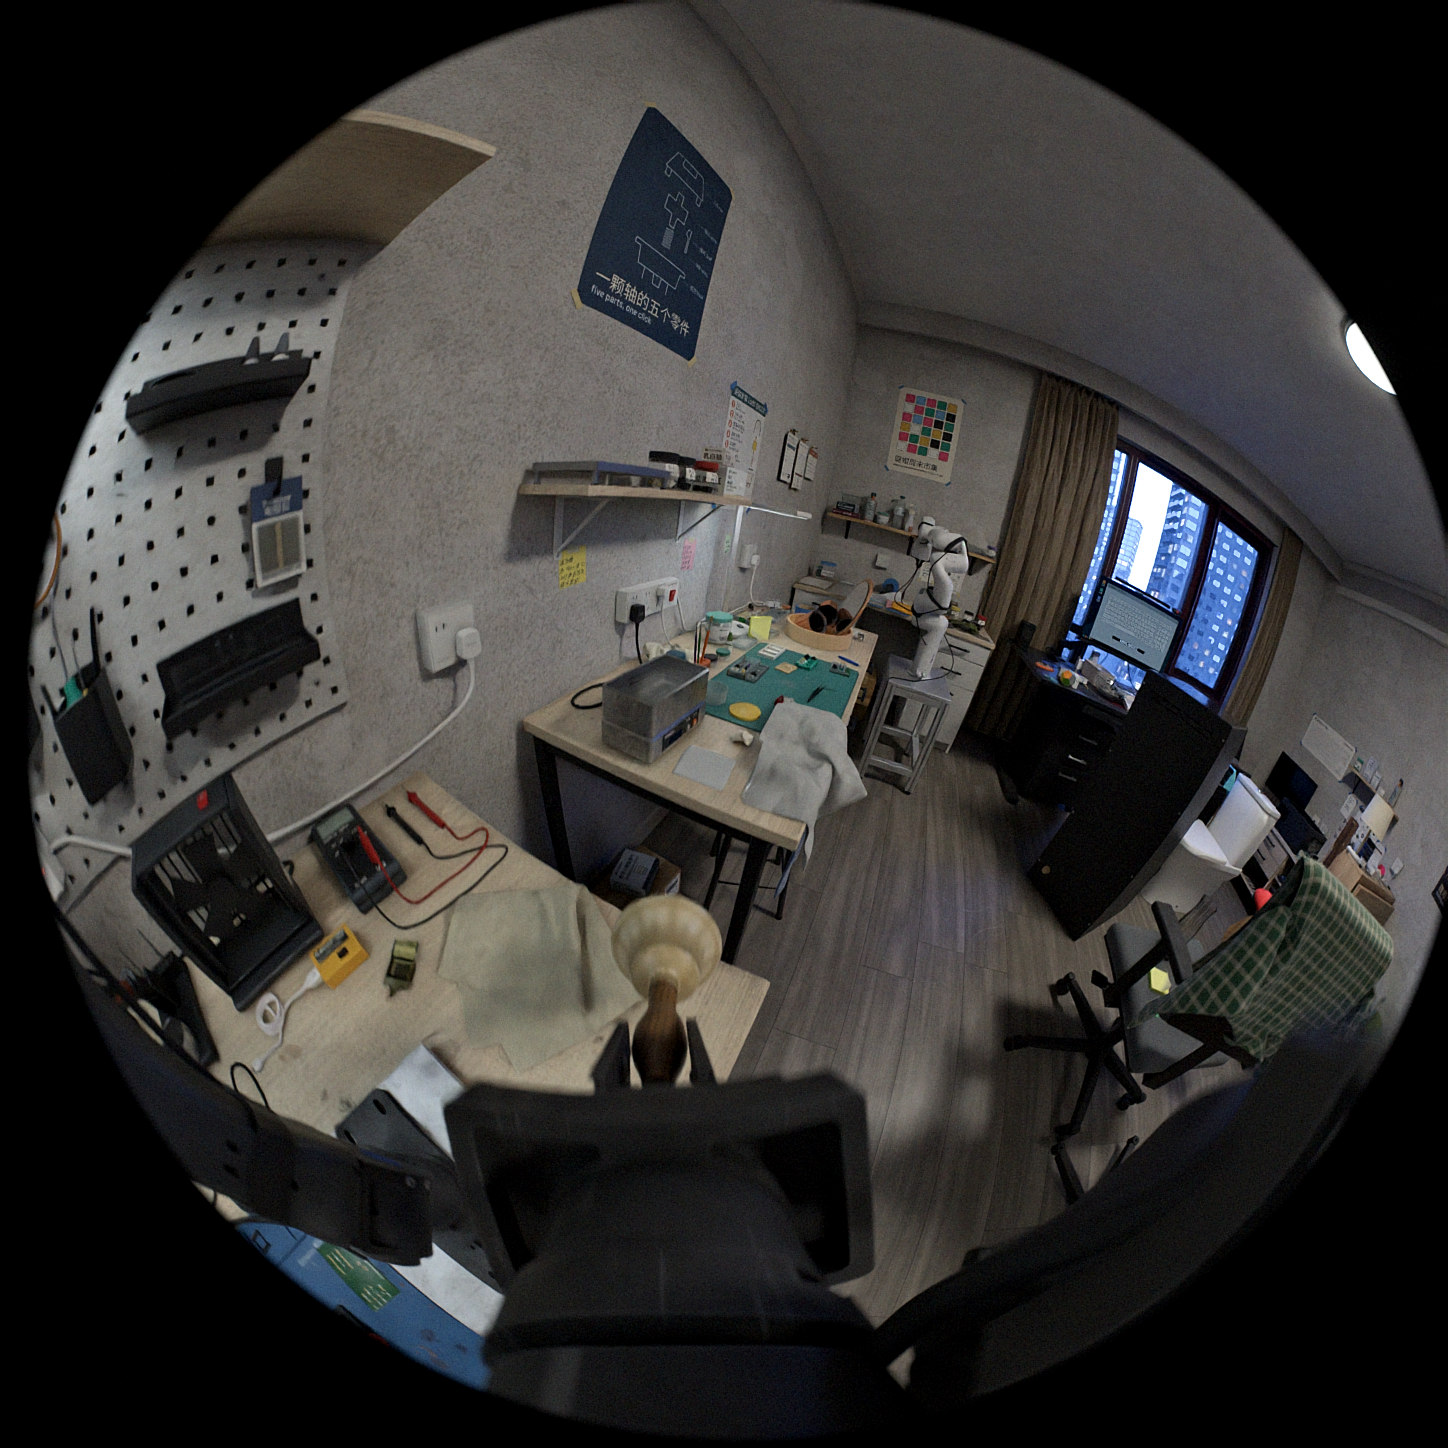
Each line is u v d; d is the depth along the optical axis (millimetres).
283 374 101
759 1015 946
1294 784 1119
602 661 925
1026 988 1024
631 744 654
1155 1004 386
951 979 1077
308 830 332
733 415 1032
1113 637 1818
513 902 359
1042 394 1587
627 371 608
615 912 400
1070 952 1142
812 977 1071
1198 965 359
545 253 305
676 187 362
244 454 127
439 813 450
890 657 2035
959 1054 840
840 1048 873
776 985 1036
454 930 313
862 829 1685
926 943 1204
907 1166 557
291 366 103
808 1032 913
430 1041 218
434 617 452
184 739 139
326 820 333
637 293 504
